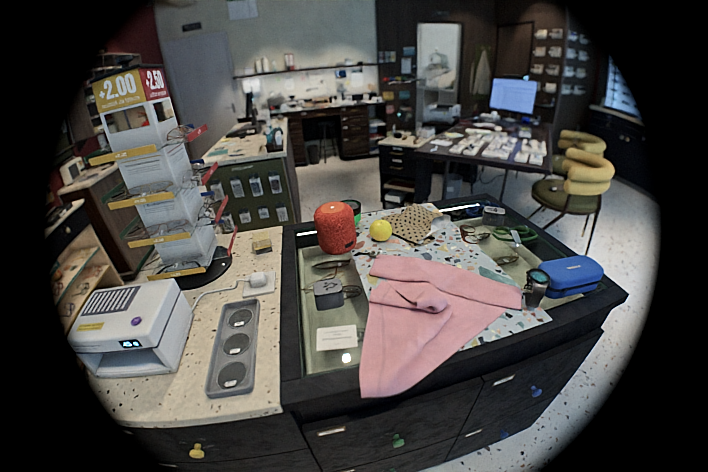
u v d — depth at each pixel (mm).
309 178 3951
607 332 1382
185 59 3723
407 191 2678
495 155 1898
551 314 560
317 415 529
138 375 479
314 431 527
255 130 2383
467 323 561
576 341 633
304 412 512
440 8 4063
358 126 4253
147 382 476
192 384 477
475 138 2370
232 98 4161
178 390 465
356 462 686
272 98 4034
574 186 1706
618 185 3128
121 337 425
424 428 648
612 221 2404
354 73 4356
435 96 6587
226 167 1734
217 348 543
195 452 454
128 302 499
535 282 547
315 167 4383
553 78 3459
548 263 620
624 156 3031
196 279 735
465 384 582
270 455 557
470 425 728
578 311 555
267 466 592
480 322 558
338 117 4343
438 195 3153
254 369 498
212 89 4027
